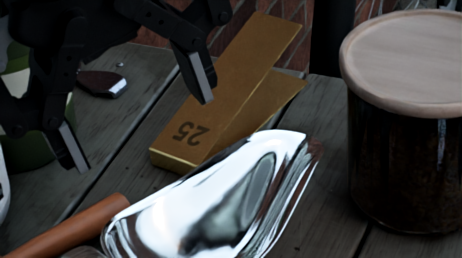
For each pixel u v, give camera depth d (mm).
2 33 561
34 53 595
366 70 757
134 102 942
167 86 966
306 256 785
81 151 615
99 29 579
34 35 563
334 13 1058
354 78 744
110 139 903
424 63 760
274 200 753
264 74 886
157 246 733
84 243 795
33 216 833
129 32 589
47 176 869
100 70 982
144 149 891
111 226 707
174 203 739
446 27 794
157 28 589
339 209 823
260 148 747
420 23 800
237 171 745
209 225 747
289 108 925
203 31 617
